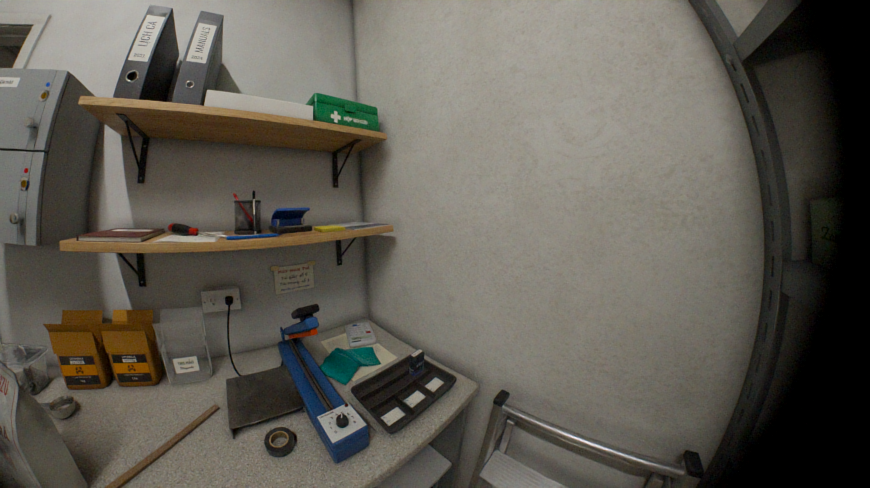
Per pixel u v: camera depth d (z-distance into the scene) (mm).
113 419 155
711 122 107
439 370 437
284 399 339
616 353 182
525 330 339
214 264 559
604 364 192
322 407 316
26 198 168
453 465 331
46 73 199
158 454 136
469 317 461
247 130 553
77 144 308
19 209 154
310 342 631
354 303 810
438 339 528
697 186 128
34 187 183
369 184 880
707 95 108
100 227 374
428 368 465
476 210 485
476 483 214
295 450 230
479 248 468
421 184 644
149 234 361
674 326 119
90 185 371
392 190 757
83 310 273
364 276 860
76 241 221
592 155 277
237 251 609
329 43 957
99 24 383
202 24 429
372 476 183
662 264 160
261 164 703
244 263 613
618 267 220
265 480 159
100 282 342
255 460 193
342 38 1011
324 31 952
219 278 558
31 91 178
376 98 863
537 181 367
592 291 249
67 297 267
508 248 407
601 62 249
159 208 492
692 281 115
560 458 168
